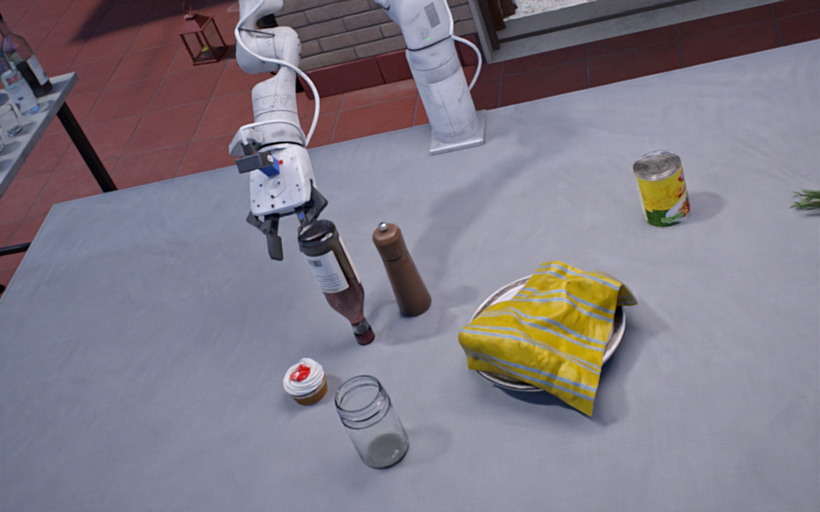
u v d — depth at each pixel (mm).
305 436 1608
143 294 2034
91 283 2121
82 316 2040
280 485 1546
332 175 2154
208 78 4847
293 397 1652
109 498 1635
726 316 1533
